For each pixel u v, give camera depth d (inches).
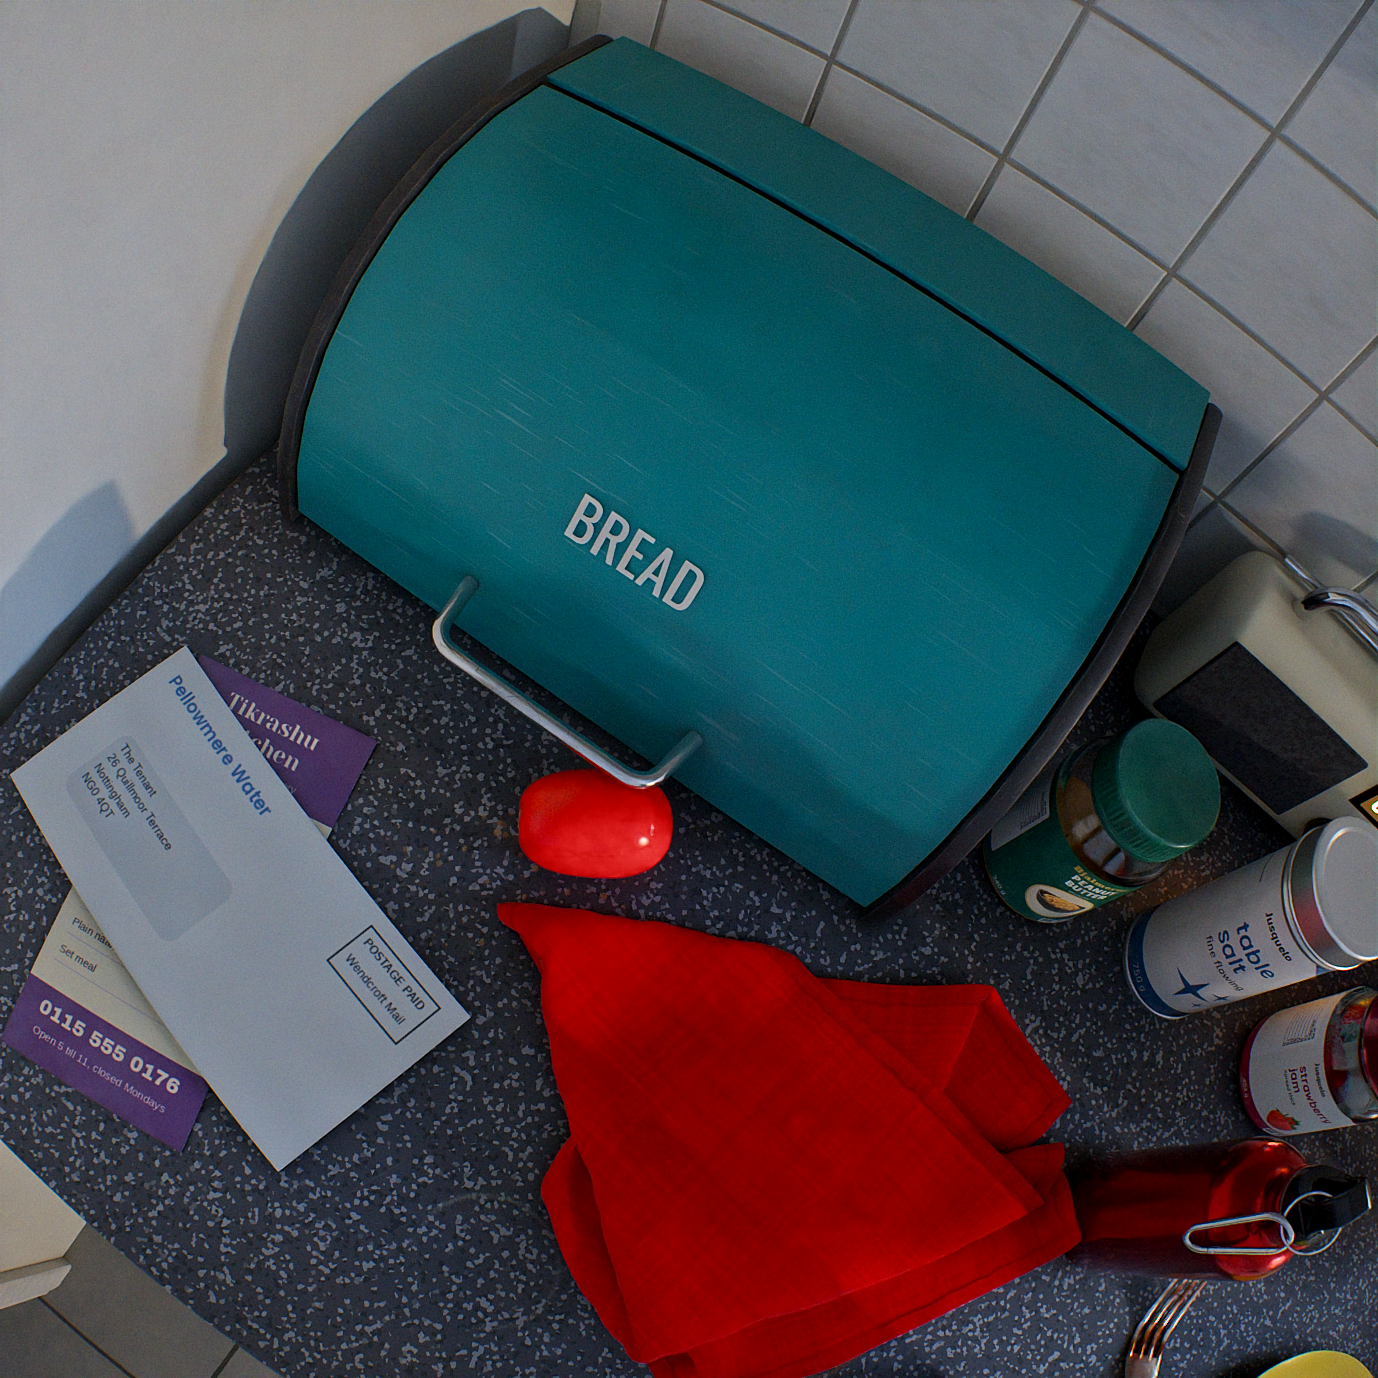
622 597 16.63
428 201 15.80
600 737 19.25
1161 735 16.54
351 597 19.25
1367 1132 19.20
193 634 18.15
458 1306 14.34
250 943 15.96
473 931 17.19
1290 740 19.18
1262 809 22.26
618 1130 15.39
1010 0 14.78
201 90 12.52
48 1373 35.39
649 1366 14.47
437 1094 15.85
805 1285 14.91
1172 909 18.77
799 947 18.39
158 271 14.58
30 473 14.58
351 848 17.27
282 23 12.93
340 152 16.80
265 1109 14.85
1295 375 17.19
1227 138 14.50
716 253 15.72
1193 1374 15.96
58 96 10.10
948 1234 16.00
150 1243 13.43
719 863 18.74
